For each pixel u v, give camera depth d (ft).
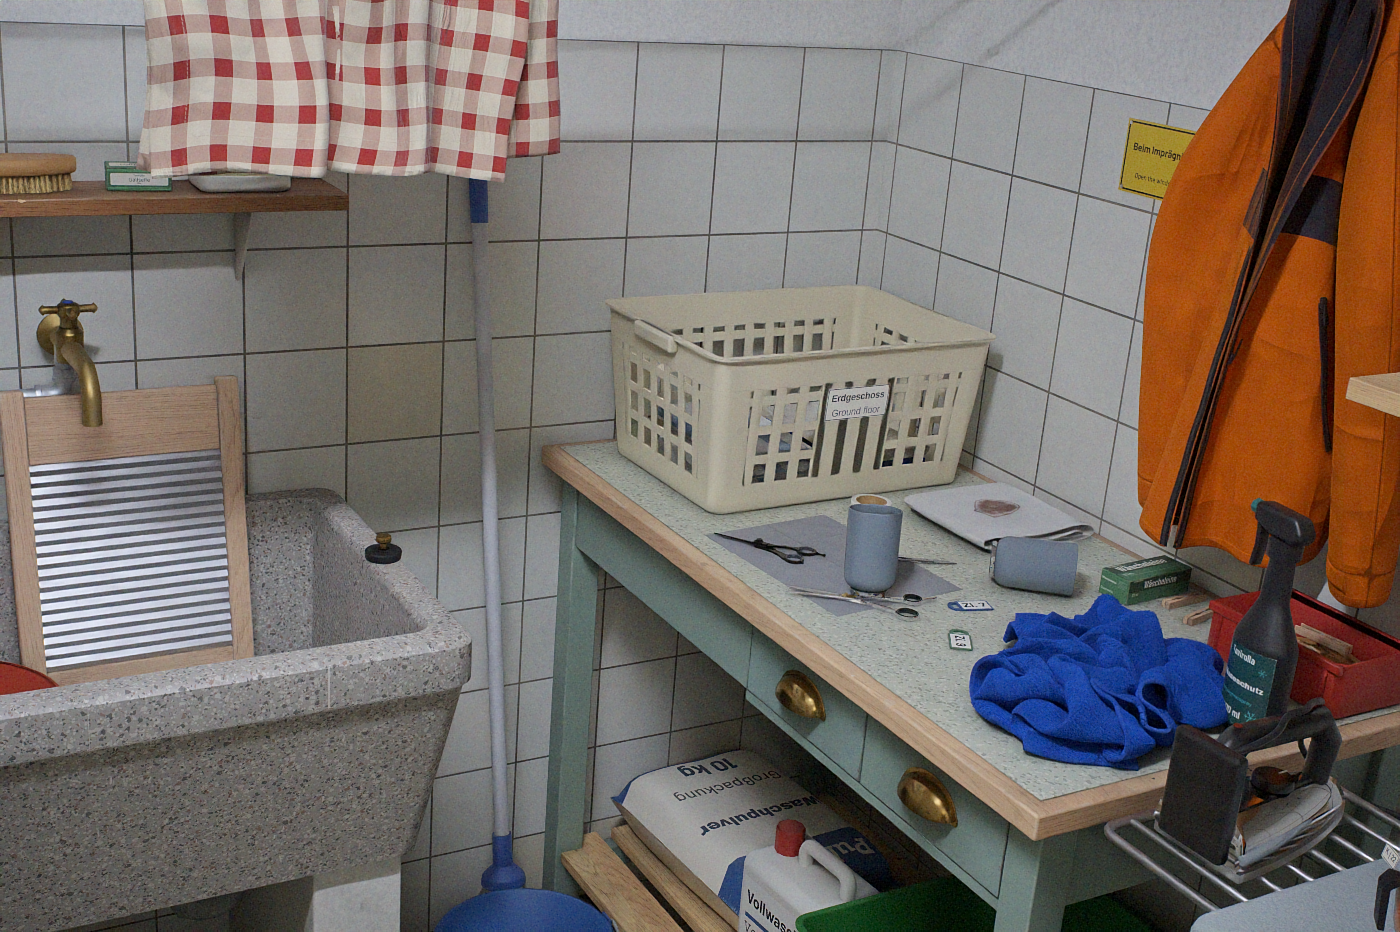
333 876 7.111
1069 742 5.785
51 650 7.350
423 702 6.649
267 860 6.796
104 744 5.984
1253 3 6.842
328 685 6.354
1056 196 7.987
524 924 8.349
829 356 7.695
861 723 6.410
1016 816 5.464
